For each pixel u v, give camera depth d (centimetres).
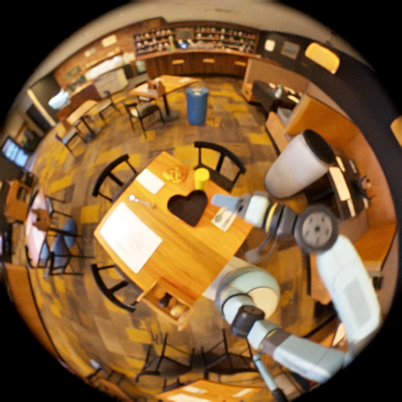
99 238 70.8
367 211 114.5
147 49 235.8
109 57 196.5
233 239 75.0
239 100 243.2
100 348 68.7
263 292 64.0
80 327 77.7
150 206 79.6
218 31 188.3
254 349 92.8
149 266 68.0
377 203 88.3
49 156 192.7
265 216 21.7
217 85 272.1
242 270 85.9
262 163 181.6
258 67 160.1
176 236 74.6
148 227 75.4
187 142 188.7
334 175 96.6
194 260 70.6
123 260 67.6
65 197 153.8
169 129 198.7
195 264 69.9
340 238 11.4
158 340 97.5
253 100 224.8
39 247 57.7
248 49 262.1
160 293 61.8
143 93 131.6
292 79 169.4
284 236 18.5
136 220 76.2
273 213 20.6
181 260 70.3
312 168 87.1
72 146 196.0
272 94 144.0
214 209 80.4
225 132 199.1
